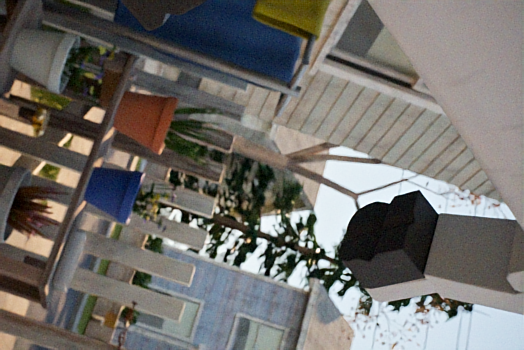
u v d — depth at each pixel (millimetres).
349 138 6506
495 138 130
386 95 5820
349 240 183
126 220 2402
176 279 2703
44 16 2950
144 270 2693
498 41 118
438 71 126
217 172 2872
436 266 174
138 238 2749
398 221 179
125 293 2650
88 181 2380
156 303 2659
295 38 2879
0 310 2543
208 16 2833
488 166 136
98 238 2697
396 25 123
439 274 172
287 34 2877
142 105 2492
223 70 2603
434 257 175
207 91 6433
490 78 123
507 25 116
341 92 5955
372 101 5951
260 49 2852
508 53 119
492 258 173
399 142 6352
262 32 2865
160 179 2841
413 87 5675
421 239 176
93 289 2632
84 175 2338
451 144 6168
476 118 129
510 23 115
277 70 2817
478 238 177
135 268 2693
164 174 2851
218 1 2859
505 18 115
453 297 174
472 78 124
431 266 174
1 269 2196
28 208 2084
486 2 114
